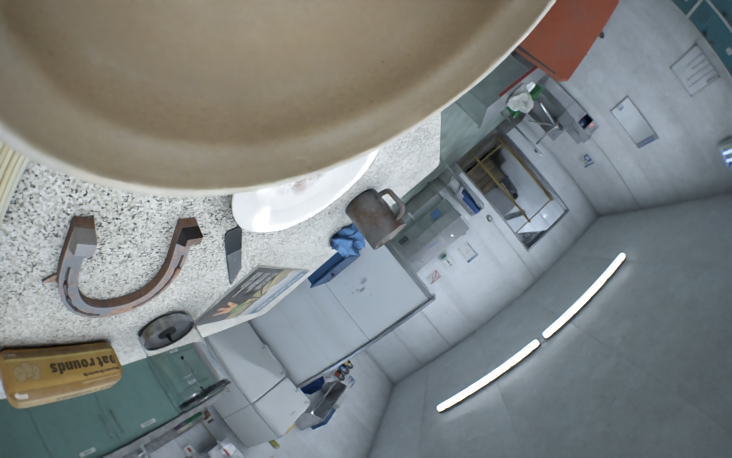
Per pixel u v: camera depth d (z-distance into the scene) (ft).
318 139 0.287
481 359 11.265
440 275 15.699
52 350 0.390
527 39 1.564
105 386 0.598
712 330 1.962
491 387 8.552
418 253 15.797
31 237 0.231
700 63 1.930
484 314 14.944
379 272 6.961
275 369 7.070
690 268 3.766
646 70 4.276
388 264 6.911
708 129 2.904
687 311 3.117
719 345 1.542
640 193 8.307
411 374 15.782
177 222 0.654
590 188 12.452
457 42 0.300
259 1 0.266
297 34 0.307
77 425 1.530
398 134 0.323
